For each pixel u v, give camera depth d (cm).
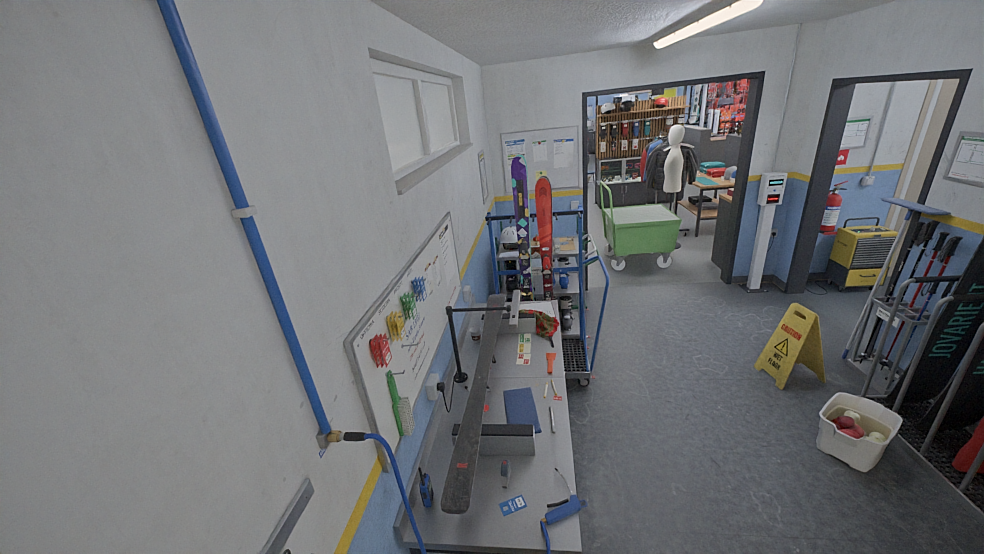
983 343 200.9
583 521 219.3
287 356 81.3
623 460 252.6
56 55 44.7
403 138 191.7
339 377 100.7
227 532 64.4
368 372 113.4
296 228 86.4
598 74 379.4
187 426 58.3
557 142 408.7
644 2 184.6
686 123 1406.2
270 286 74.2
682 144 554.6
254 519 70.2
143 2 55.0
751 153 392.1
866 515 206.1
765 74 363.6
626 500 227.8
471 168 307.4
